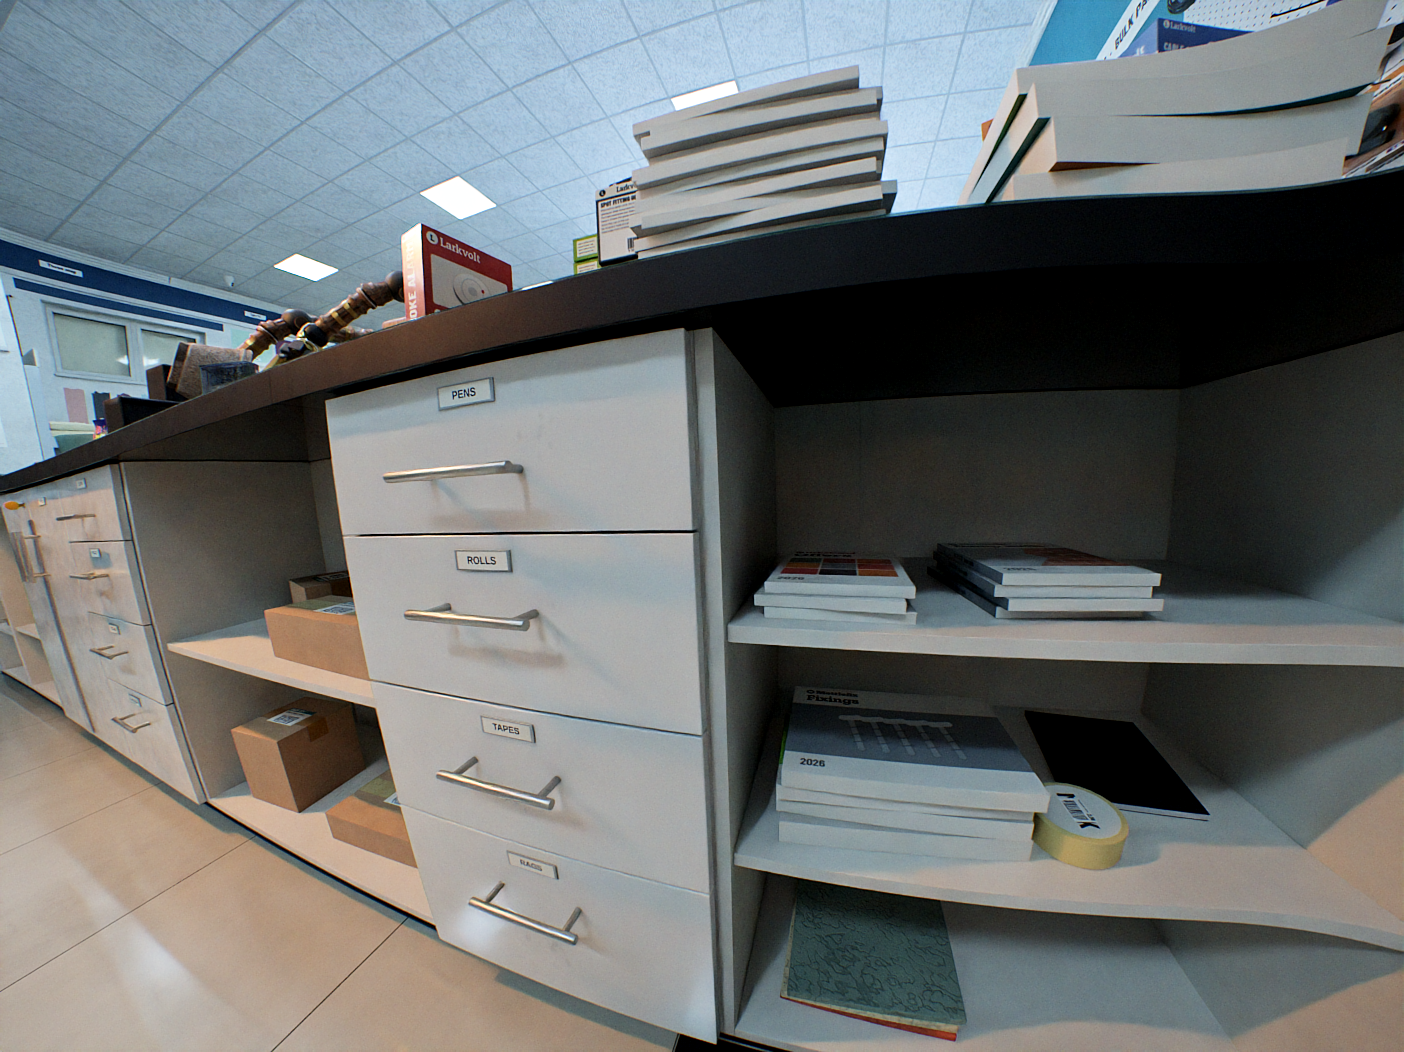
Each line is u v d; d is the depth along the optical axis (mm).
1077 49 2023
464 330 383
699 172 323
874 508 733
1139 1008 443
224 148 2973
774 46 2712
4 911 670
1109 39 1749
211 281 4951
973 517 688
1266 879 326
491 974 651
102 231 3594
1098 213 231
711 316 338
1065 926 577
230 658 753
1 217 3266
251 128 2846
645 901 469
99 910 677
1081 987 485
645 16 2453
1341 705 329
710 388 367
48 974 572
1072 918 588
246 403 508
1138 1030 420
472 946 601
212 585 934
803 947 574
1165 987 459
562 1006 605
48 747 1205
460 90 2901
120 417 799
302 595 878
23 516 1049
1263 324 298
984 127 325
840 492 746
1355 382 317
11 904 683
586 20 2451
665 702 412
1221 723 480
